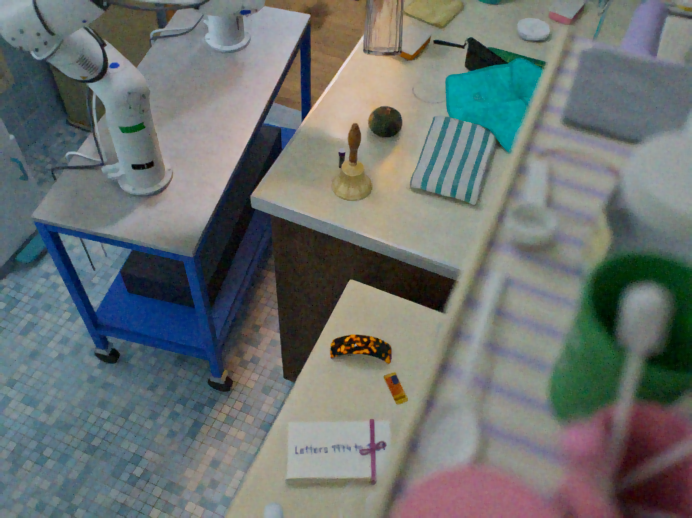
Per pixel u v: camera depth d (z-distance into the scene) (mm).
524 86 1584
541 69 1624
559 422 377
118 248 2341
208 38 1952
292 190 1368
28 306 2188
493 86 1556
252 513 1033
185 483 1867
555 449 367
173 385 2040
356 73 1599
